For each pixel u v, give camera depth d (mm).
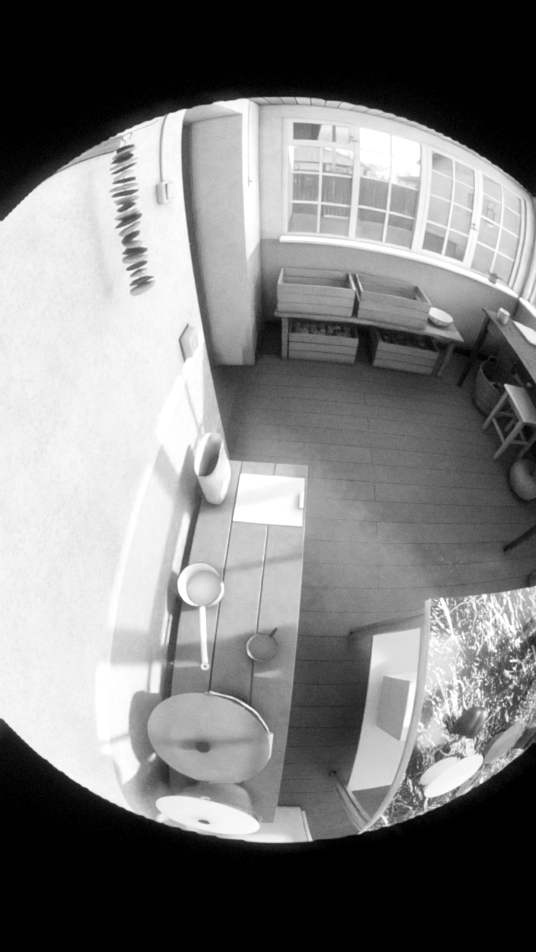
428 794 192
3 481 256
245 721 481
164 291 640
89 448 459
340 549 1485
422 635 561
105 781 207
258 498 1075
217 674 759
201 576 925
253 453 1791
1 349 214
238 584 918
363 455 1785
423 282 1925
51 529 359
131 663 567
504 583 1321
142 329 581
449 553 1449
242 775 389
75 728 265
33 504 319
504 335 1372
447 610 537
